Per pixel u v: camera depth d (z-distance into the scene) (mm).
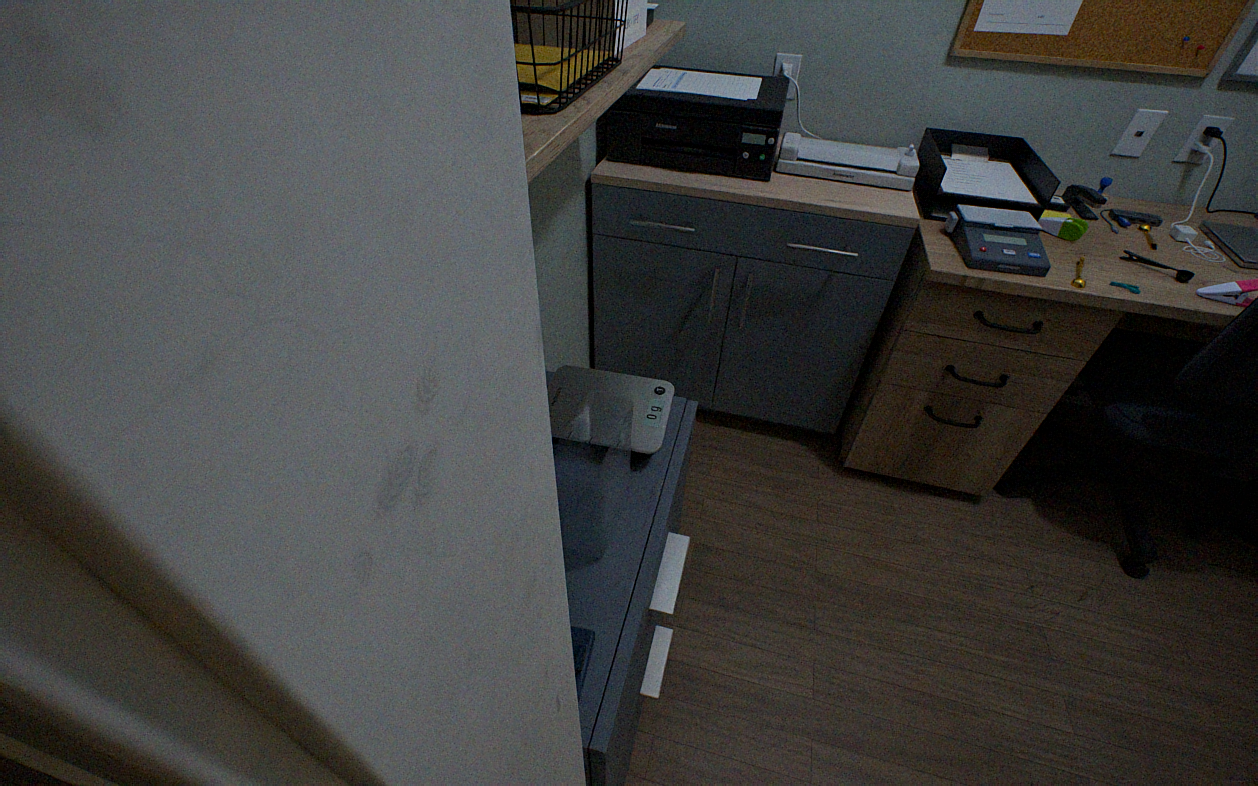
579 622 651
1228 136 1430
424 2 81
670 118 1351
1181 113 1424
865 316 1463
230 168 57
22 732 84
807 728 1208
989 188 1382
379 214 81
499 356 132
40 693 57
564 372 919
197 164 54
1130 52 1365
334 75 68
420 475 107
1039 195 1355
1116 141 1496
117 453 52
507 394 141
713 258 1469
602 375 916
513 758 220
